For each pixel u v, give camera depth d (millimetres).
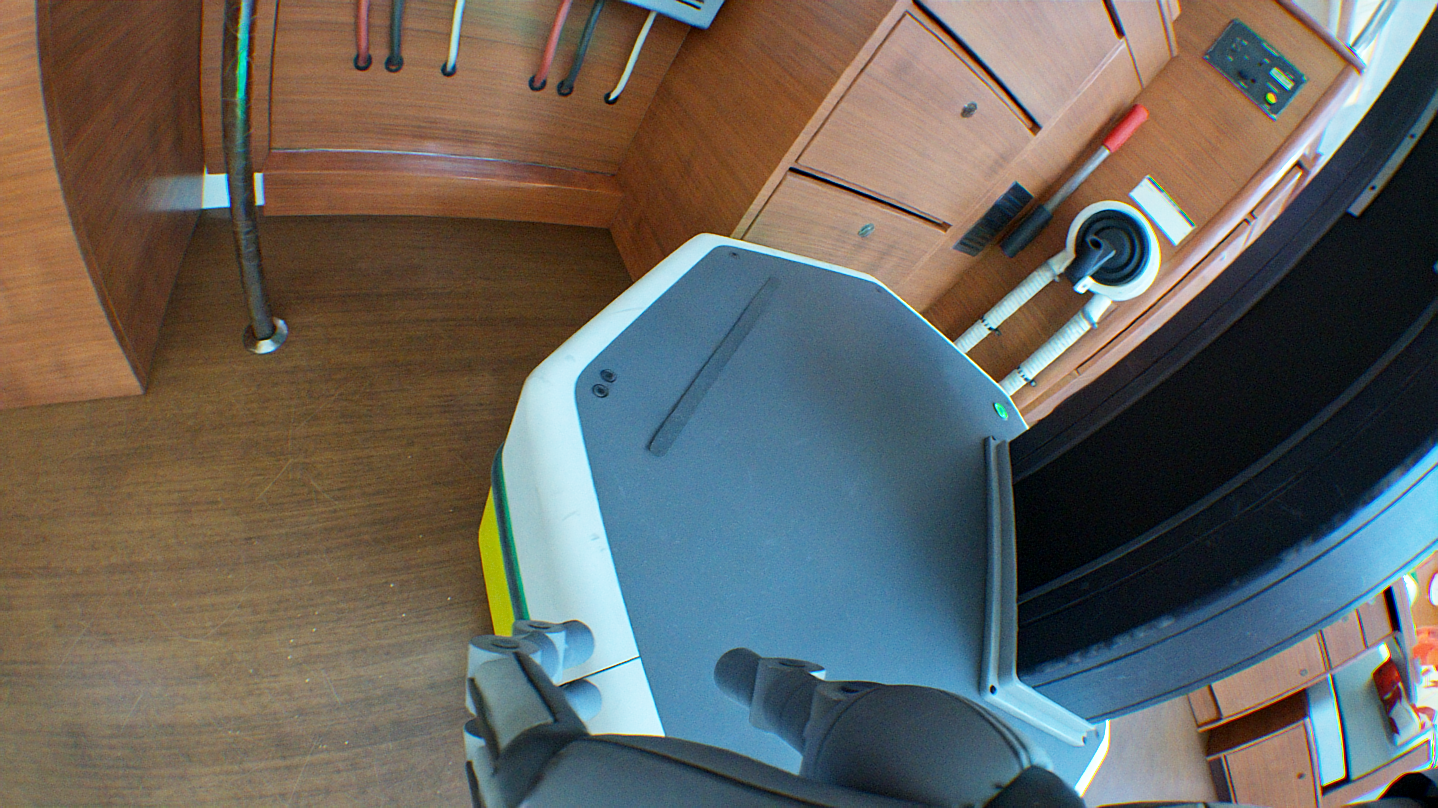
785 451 287
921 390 413
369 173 503
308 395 393
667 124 630
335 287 471
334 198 502
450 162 584
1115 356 796
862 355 395
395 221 569
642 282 321
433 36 440
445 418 462
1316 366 143
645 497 225
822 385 343
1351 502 99
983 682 248
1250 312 205
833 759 60
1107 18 394
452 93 516
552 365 246
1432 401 64
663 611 196
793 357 345
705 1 470
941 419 402
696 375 288
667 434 251
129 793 115
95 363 224
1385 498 83
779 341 349
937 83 441
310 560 320
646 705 169
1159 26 415
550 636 124
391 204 556
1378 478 87
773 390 314
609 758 53
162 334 320
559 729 64
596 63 570
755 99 495
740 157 523
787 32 445
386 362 459
